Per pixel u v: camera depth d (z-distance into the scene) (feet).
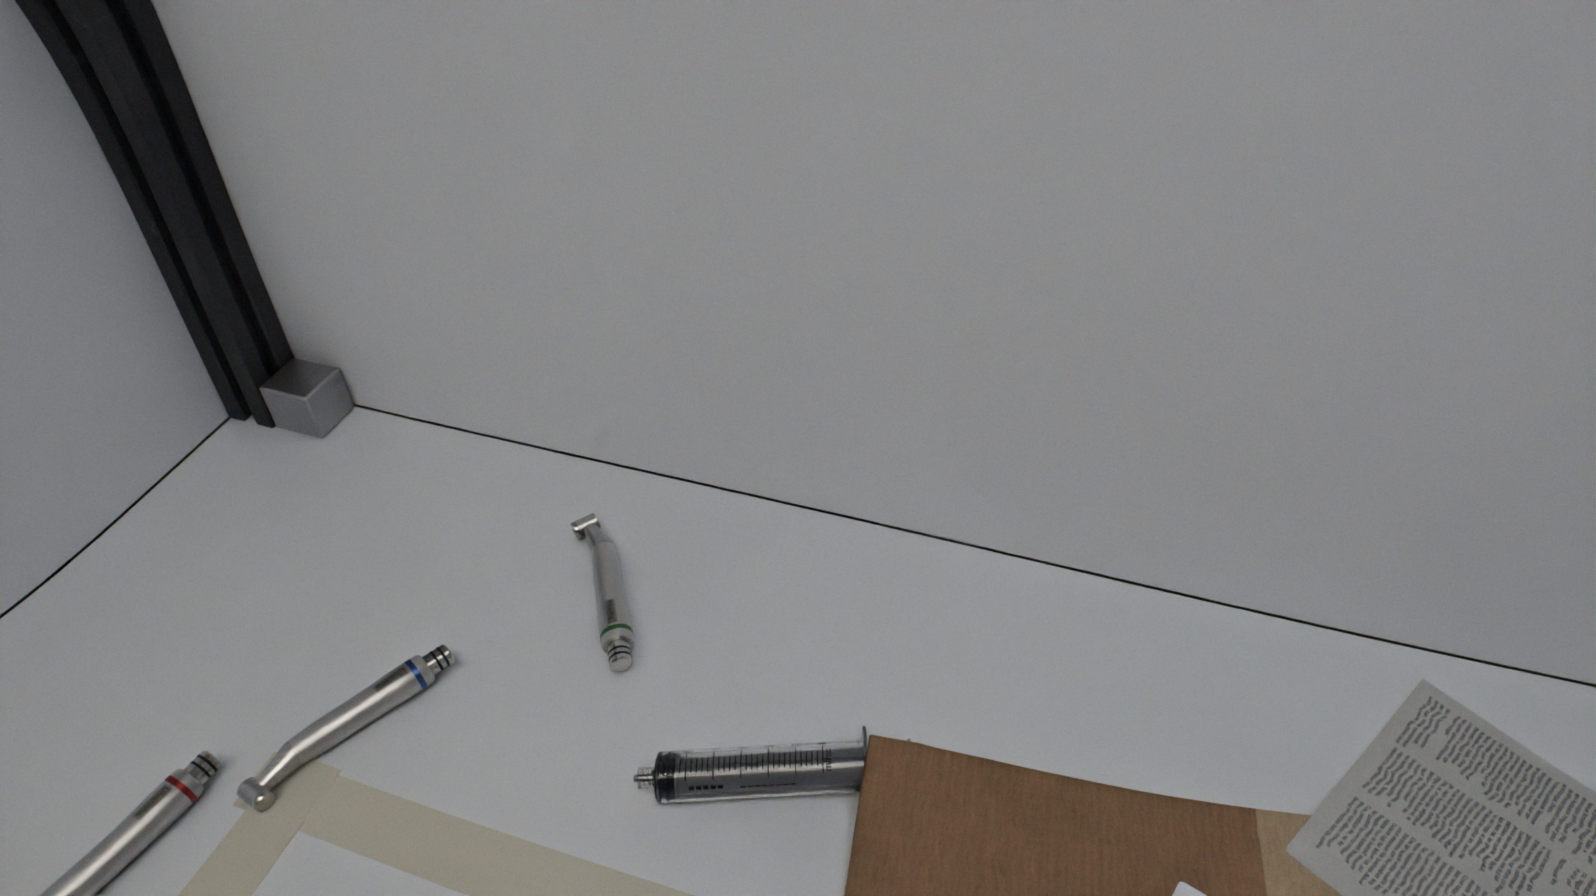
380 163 1.891
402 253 2.022
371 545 2.051
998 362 1.774
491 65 1.689
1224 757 1.733
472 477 2.204
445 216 1.928
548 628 1.907
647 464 2.213
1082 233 1.575
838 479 2.074
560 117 1.715
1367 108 1.345
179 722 1.730
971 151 1.542
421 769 1.683
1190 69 1.379
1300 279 1.522
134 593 1.939
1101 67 1.411
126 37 1.797
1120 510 1.909
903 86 1.509
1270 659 1.887
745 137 1.638
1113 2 1.354
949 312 1.737
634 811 1.638
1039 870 1.548
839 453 2.026
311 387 2.237
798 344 1.878
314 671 1.821
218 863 1.544
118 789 1.632
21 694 1.765
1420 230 1.425
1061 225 1.576
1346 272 1.495
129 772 1.655
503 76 1.696
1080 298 1.648
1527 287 1.429
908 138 1.558
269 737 1.716
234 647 1.853
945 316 1.744
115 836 1.518
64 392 1.919
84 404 1.964
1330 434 1.676
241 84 1.866
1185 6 1.331
